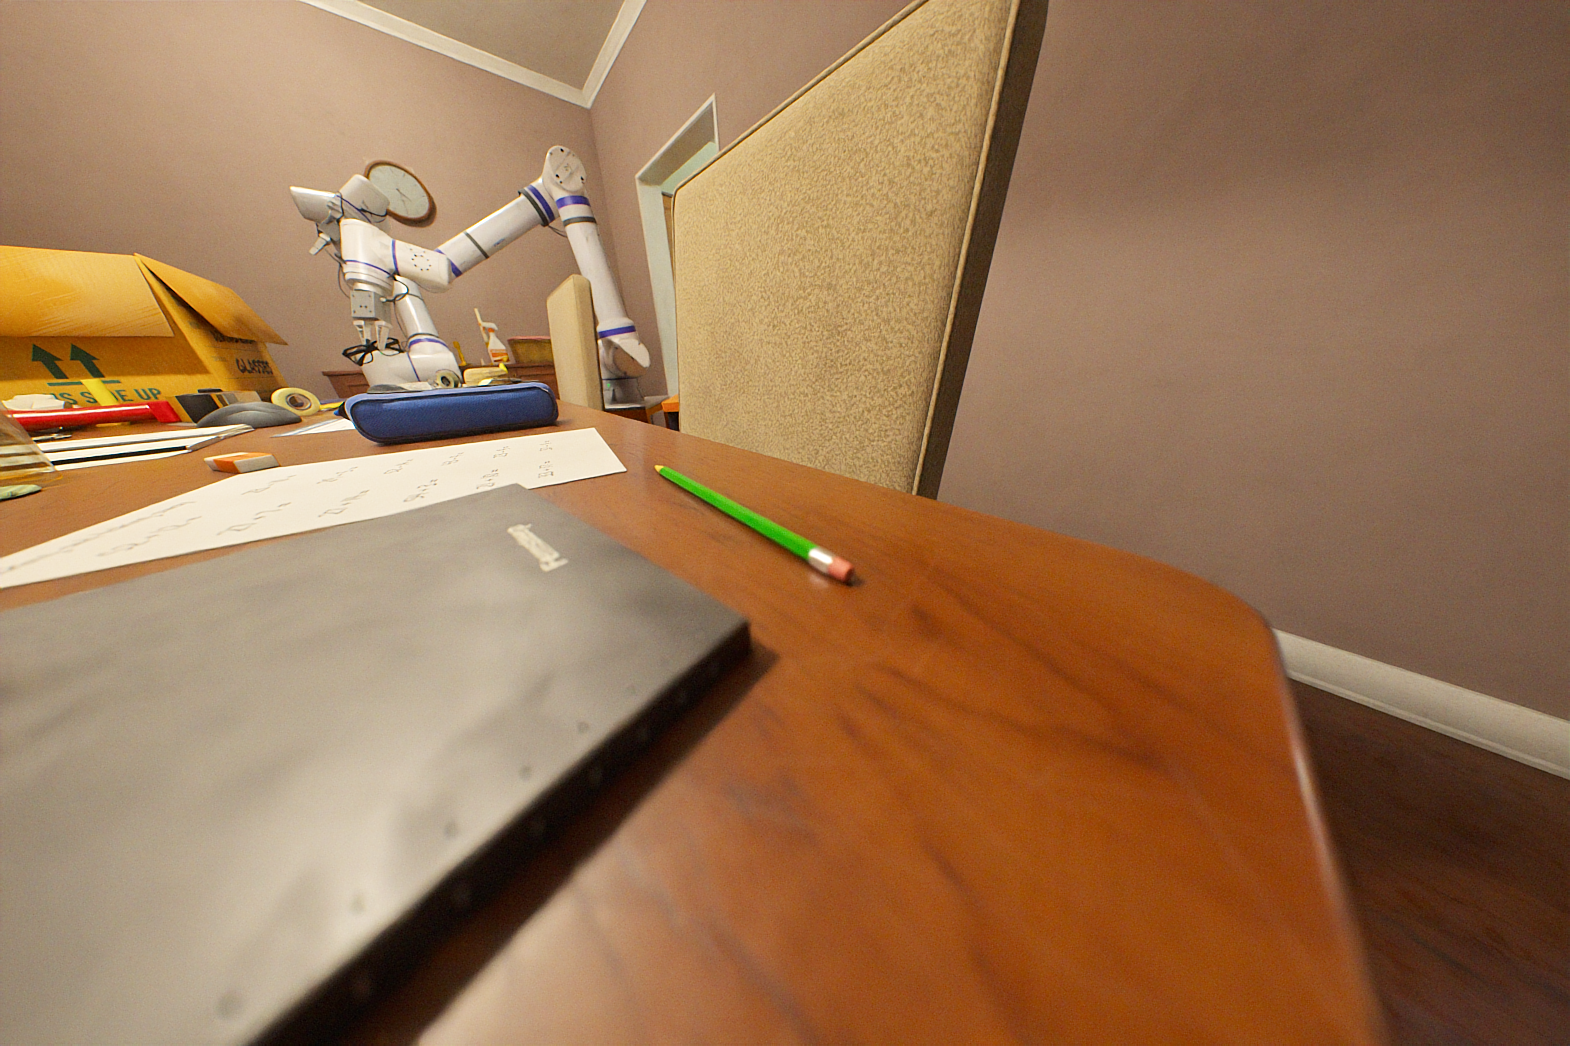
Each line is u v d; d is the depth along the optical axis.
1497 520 0.656
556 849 0.056
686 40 1.759
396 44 2.021
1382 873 0.561
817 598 0.112
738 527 0.160
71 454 0.376
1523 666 0.678
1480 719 0.716
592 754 0.060
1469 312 0.621
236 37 1.718
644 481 0.228
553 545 0.129
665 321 2.853
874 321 0.303
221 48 1.702
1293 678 0.881
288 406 0.684
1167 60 0.770
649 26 1.923
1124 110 0.832
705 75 1.735
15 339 0.611
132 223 1.681
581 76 2.432
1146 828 0.056
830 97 0.296
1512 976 0.468
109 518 0.207
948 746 0.068
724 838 0.057
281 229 1.946
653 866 0.054
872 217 0.285
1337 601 0.814
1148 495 0.998
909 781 0.063
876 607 0.106
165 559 0.155
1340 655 0.824
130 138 1.624
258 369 0.920
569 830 0.059
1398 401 0.692
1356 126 0.645
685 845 0.056
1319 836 0.054
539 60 2.289
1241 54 0.706
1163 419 0.933
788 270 0.358
